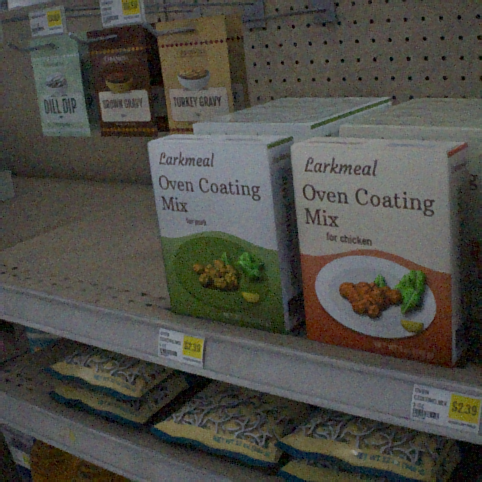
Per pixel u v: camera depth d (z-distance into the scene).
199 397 0.846
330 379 0.615
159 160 0.688
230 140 0.647
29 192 1.403
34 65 1.001
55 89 0.985
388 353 0.602
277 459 0.745
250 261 0.661
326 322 0.631
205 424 0.799
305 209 0.609
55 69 0.973
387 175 0.553
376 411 0.590
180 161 0.673
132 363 0.873
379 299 0.591
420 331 0.577
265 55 1.122
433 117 0.639
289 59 1.099
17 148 1.563
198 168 0.663
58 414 0.901
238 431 0.776
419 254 0.557
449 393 0.552
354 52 1.032
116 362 0.882
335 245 0.601
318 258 0.615
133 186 1.345
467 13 0.917
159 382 0.888
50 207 1.266
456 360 0.572
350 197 0.579
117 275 0.865
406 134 0.605
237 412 0.804
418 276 0.563
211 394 0.848
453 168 0.528
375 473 0.650
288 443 0.714
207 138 0.670
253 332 0.678
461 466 0.712
